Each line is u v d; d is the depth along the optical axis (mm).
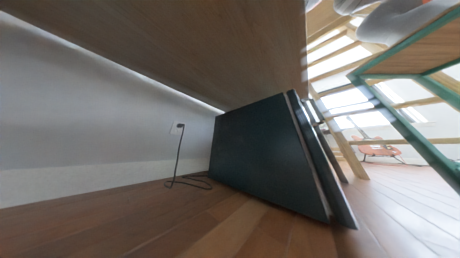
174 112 583
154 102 515
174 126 528
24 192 228
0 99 244
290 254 128
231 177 342
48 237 145
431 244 147
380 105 352
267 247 137
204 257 123
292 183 222
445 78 450
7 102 249
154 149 453
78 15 266
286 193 223
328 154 498
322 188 193
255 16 260
